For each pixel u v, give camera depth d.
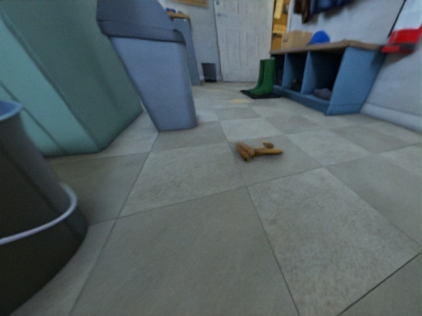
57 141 0.457
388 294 0.228
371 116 1.134
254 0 2.214
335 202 0.380
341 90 1.001
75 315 0.192
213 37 2.402
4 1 0.320
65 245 0.232
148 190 0.380
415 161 0.584
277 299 0.216
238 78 2.732
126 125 0.709
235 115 0.973
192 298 0.212
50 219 0.211
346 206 0.371
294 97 1.469
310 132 0.787
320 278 0.240
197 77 2.029
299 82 1.452
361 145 0.683
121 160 0.484
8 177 0.167
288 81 1.577
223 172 0.460
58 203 0.225
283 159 0.543
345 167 0.520
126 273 0.232
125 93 0.758
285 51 1.384
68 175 0.411
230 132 0.729
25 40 0.346
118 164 0.465
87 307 0.199
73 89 0.451
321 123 0.928
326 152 0.607
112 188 0.379
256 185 0.418
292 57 1.450
